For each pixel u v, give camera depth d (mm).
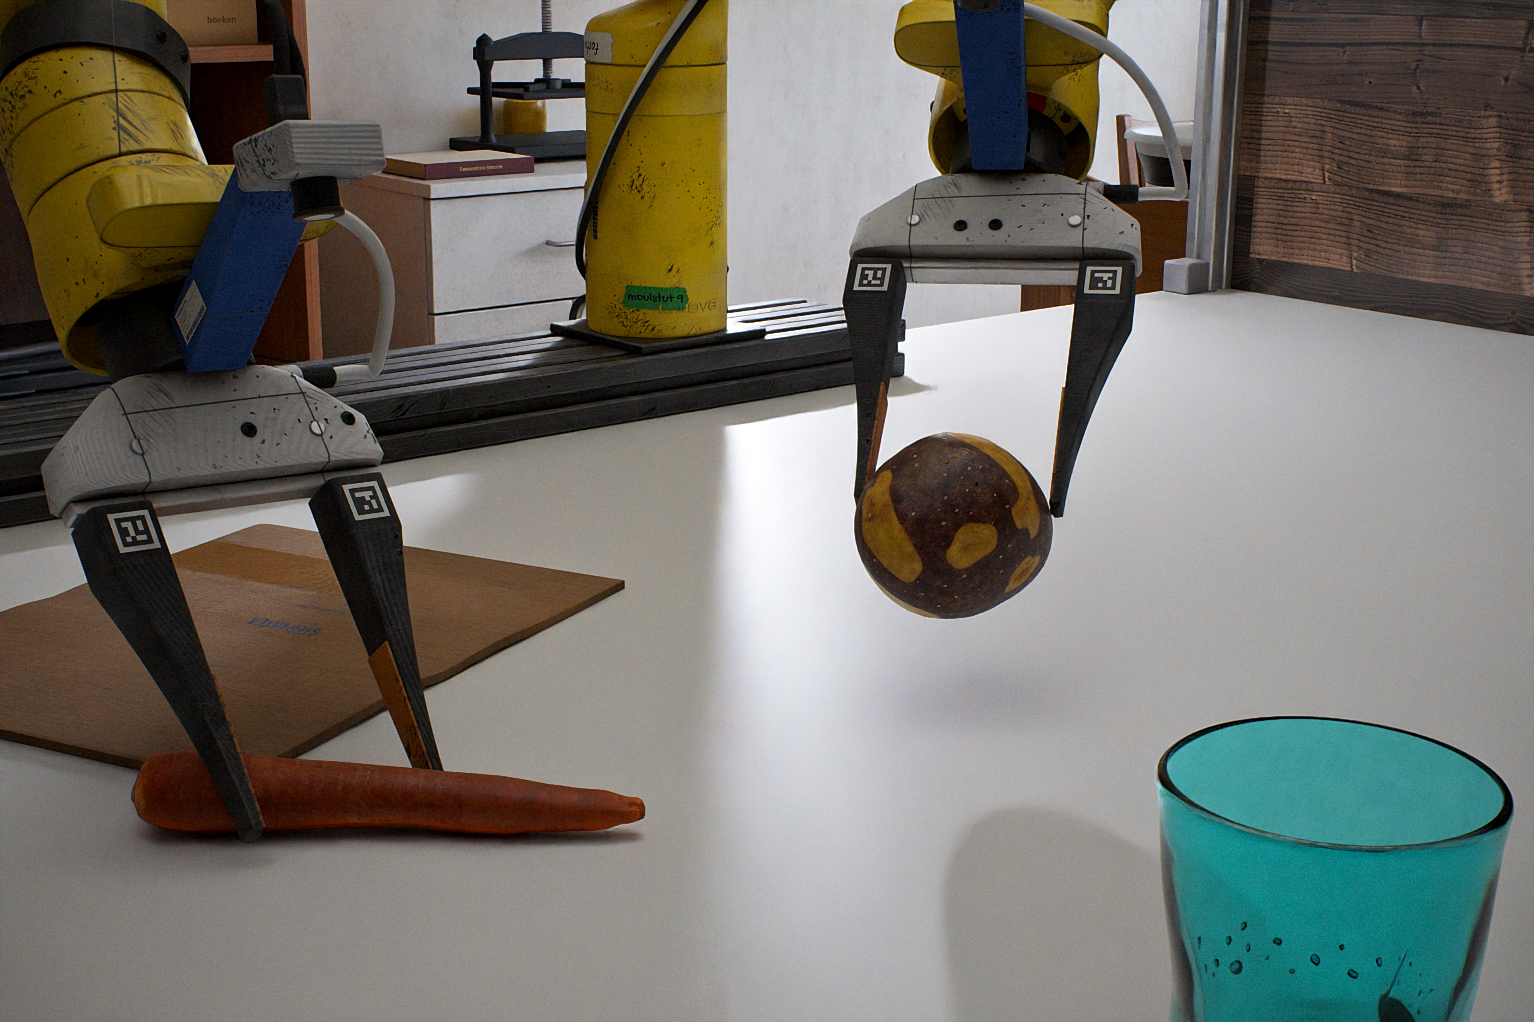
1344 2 1742
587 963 642
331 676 870
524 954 647
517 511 1141
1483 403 1421
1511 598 1003
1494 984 633
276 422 772
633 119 1344
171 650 710
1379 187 1745
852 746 814
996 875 704
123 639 913
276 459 765
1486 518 1140
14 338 3140
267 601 965
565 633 943
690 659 910
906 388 1456
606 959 644
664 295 1371
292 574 1010
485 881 697
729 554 1064
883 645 930
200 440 750
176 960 642
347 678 867
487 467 1234
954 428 1339
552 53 3684
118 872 702
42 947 650
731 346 1389
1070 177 979
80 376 3014
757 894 688
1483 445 1304
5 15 808
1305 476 1226
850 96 4415
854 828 740
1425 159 1708
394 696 760
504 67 3881
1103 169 4945
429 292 3385
